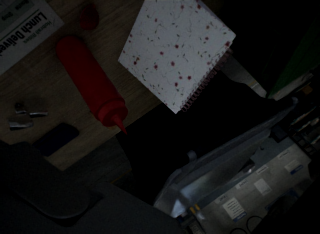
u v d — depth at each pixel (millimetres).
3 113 427
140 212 50
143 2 406
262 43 490
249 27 497
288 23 399
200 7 360
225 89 1215
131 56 461
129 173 4020
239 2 479
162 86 451
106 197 50
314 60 541
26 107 421
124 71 524
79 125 592
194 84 415
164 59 426
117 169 3523
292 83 5625
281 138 5807
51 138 549
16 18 313
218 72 1296
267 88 572
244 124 947
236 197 6275
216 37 365
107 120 332
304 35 379
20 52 353
